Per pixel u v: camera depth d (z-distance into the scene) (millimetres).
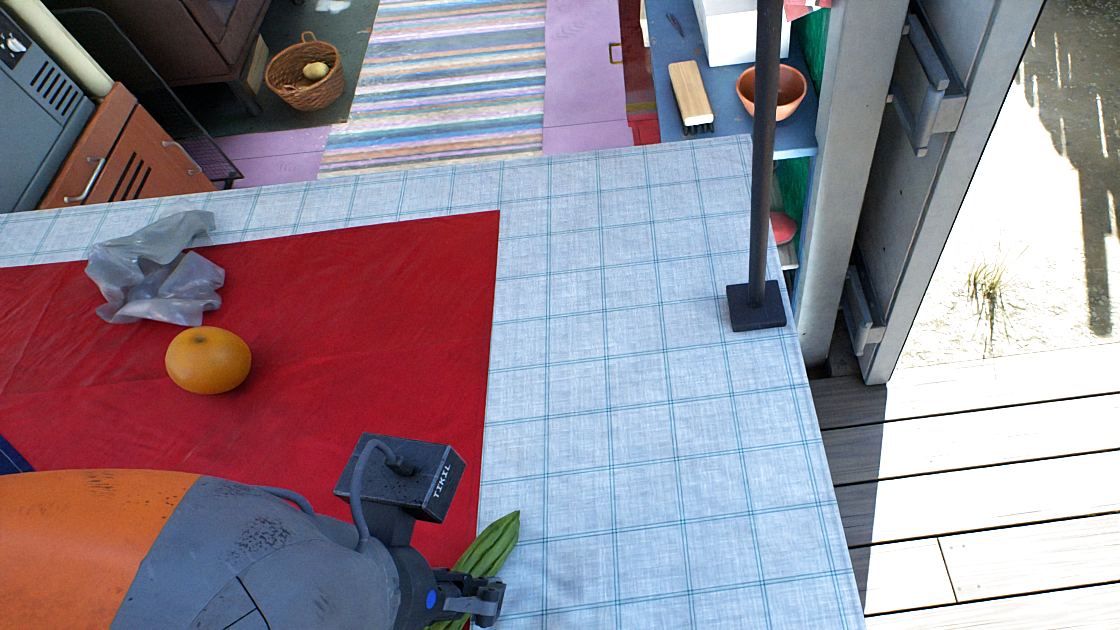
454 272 749
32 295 749
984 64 857
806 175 1380
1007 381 1599
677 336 693
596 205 800
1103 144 2041
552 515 593
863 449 1515
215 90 2318
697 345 686
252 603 222
